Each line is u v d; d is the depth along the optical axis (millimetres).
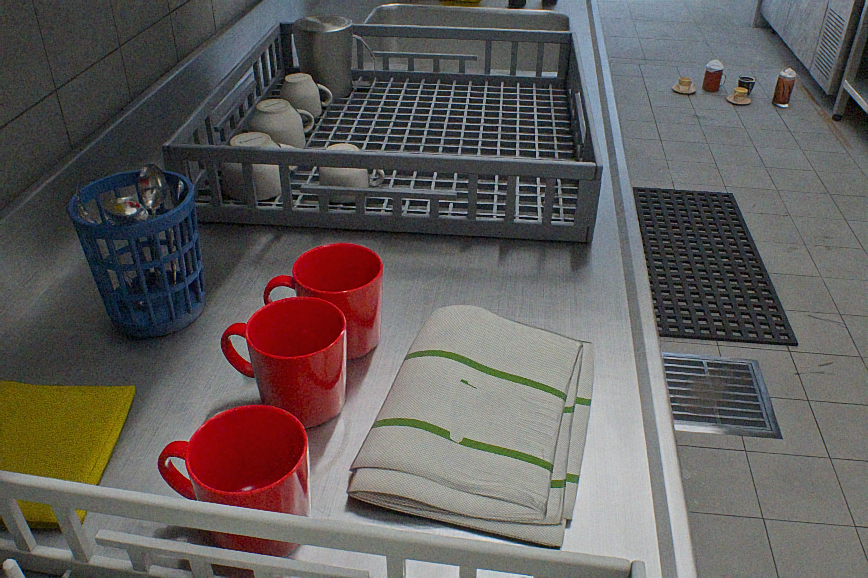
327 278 736
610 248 871
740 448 1798
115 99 930
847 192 2883
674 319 2213
